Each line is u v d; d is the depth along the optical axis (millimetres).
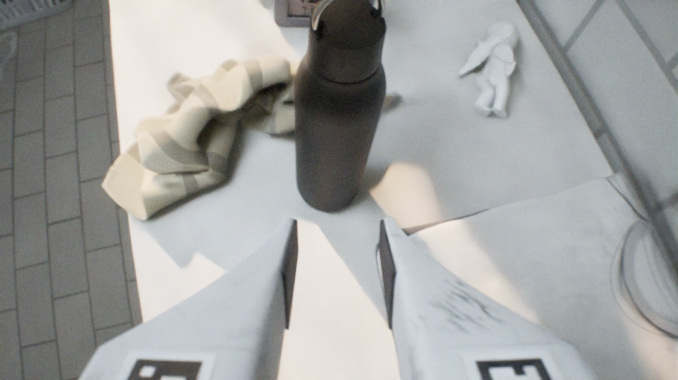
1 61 1566
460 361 87
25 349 1199
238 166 528
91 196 1394
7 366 1175
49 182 1399
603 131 581
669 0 430
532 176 554
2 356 1184
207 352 89
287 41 604
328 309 474
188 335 93
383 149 551
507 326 96
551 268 472
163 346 90
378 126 563
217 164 493
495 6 663
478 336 93
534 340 91
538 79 615
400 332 112
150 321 98
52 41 1615
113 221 1369
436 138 563
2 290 1255
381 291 485
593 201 505
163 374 82
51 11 1639
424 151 555
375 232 510
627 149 547
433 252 460
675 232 499
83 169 1426
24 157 1425
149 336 93
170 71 572
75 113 1503
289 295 130
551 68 625
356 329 468
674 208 494
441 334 94
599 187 512
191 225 496
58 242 1328
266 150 539
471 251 467
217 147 495
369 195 527
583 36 571
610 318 458
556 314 455
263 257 128
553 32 626
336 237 504
